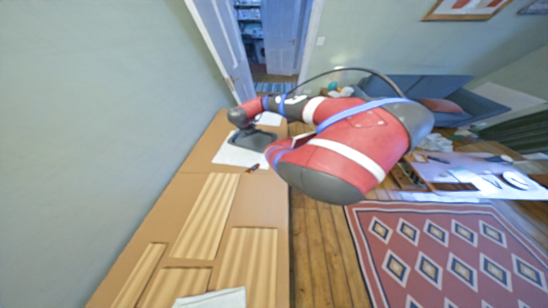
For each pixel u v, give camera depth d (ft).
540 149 4.087
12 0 0.870
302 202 3.723
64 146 1.099
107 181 1.382
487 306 2.383
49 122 1.024
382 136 0.356
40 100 0.983
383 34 3.981
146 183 1.788
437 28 3.797
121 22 1.455
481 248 2.976
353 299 2.453
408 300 2.432
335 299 2.453
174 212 1.766
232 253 1.428
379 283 2.585
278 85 9.890
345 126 0.428
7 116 0.866
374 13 3.500
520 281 2.607
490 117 5.105
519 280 2.617
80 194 1.197
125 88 1.513
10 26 0.866
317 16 3.557
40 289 1.009
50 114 1.027
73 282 1.173
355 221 3.362
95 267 1.312
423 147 5.107
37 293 0.997
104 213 1.366
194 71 2.683
